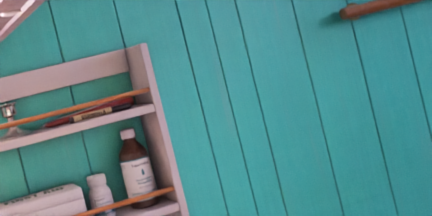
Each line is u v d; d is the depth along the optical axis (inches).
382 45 61.62
